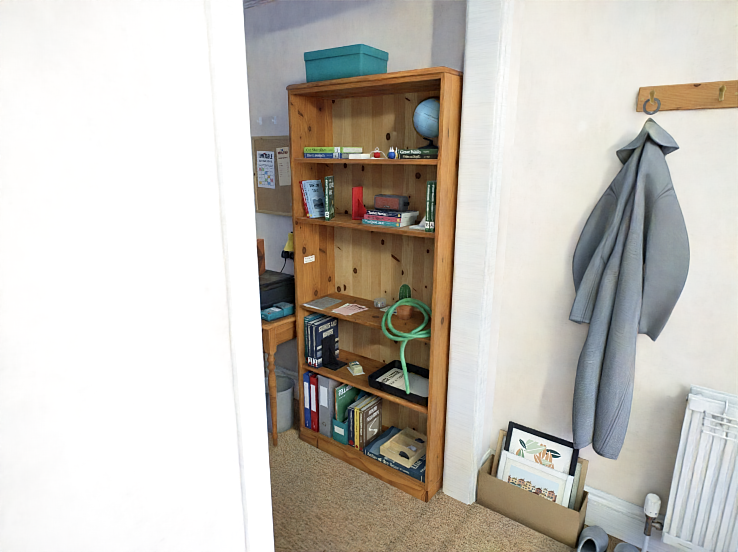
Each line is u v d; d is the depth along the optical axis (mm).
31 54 565
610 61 1612
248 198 843
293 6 2398
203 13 734
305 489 2177
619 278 1607
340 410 2408
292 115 2138
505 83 1669
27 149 577
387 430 2455
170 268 755
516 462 2051
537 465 1996
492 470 2137
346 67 1948
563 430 1975
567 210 1792
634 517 1848
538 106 1781
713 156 1494
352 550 1842
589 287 1687
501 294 2017
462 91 1770
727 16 1408
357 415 2295
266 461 985
